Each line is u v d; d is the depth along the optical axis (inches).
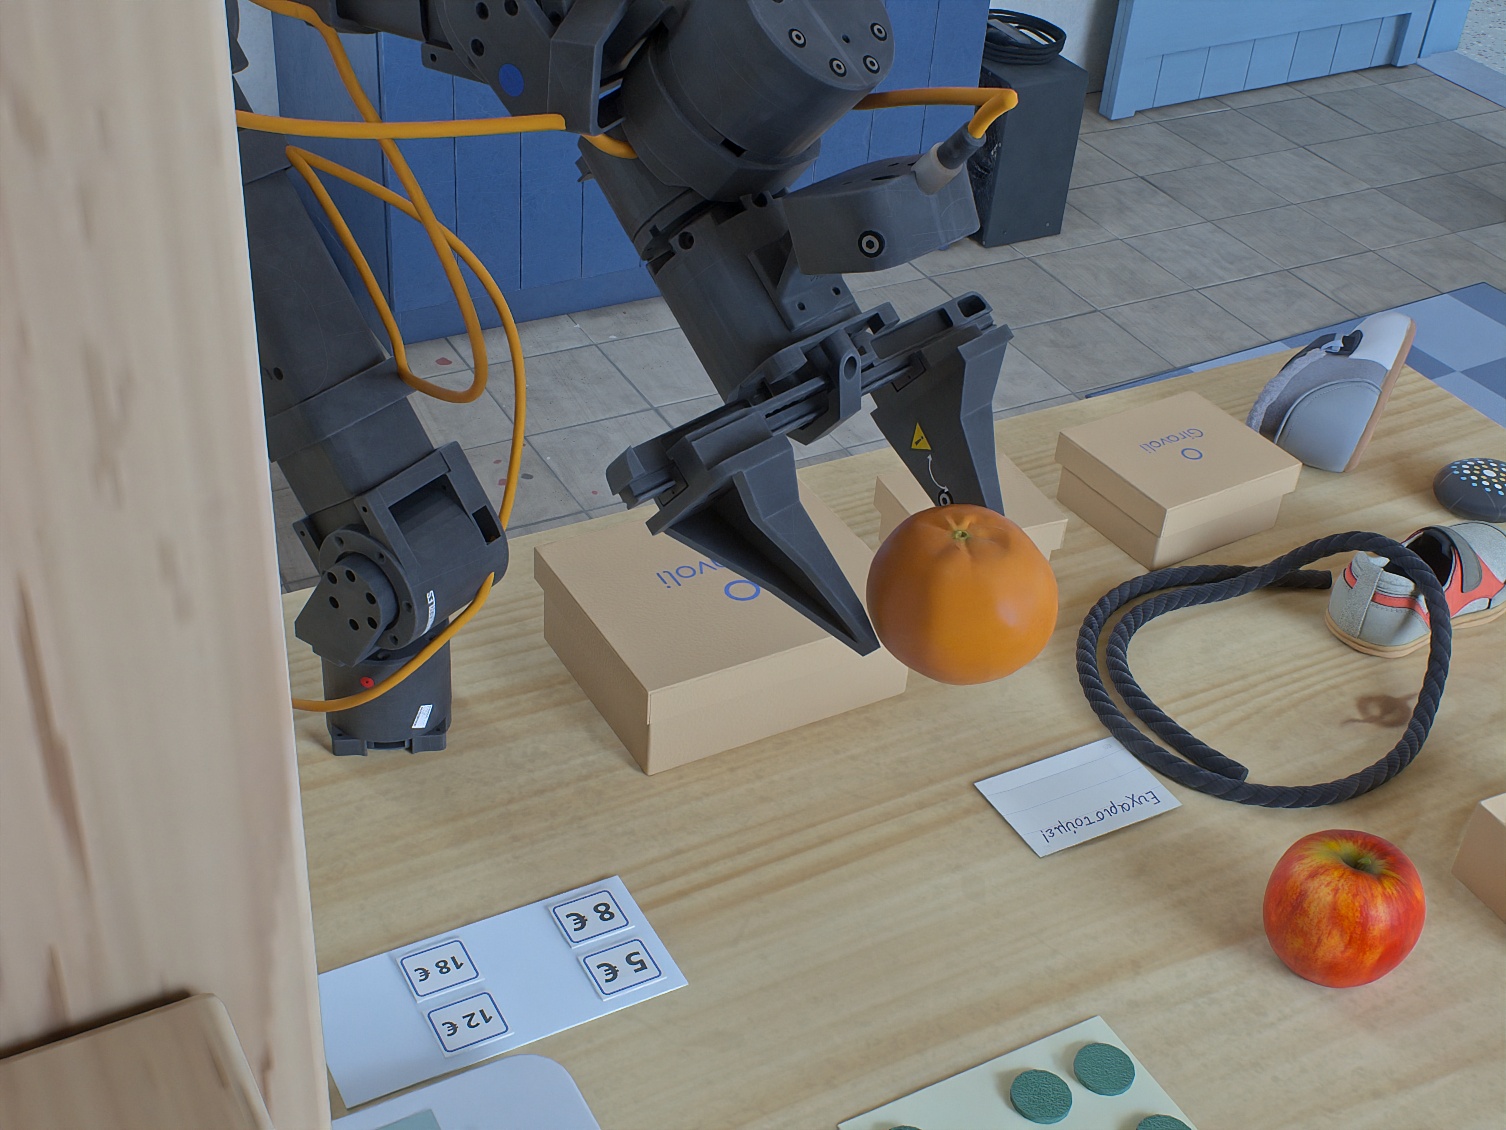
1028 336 117.23
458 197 105.28
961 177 22.61
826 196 22.31
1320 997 32.03
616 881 33.07
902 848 34.30
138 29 2.93
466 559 33.01
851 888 33.39
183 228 3.15
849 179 22.99
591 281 114.95
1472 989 32.42
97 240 3.09
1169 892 33.84
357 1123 27.79
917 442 26.72
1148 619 40.27
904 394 26.66
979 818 35.09
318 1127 4.58
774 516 23.96
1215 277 125.71
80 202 3.04
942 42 115.77
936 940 32.51
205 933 4.05
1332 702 38.64
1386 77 159.09
